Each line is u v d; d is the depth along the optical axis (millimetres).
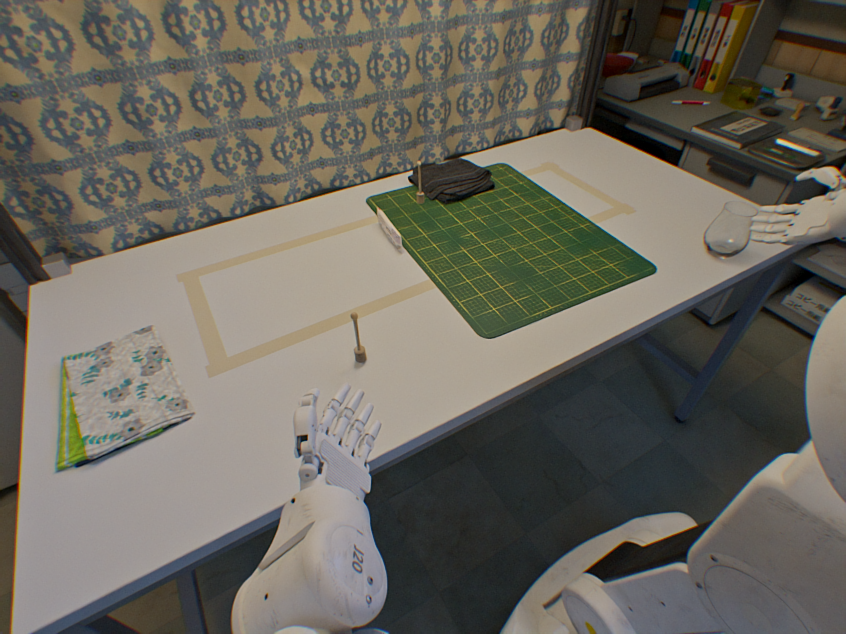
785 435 1584
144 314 916
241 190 1149
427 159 1365
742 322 1282
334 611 305
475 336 858
